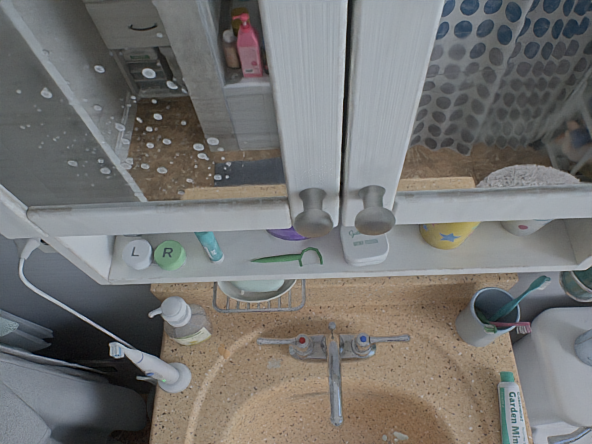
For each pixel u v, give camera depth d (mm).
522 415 719
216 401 789
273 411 848
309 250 478
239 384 800
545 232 470
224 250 485
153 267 481
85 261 436
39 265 738
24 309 947
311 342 795
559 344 826
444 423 753
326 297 821
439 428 760
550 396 808
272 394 803
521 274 789
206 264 479
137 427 1004
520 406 722
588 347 775
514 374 768
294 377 800
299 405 863
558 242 464
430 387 776
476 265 458
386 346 813
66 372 875
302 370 804
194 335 773
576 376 799
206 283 787
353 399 854
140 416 1007
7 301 900
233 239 490
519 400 725
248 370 810
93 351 1305
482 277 759
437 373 786
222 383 802
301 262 470
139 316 998
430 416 770
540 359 840
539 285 667
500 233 473
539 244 464
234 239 490
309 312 841
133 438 1504
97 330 1100
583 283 606
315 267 469
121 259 488
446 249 465
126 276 478
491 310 796
